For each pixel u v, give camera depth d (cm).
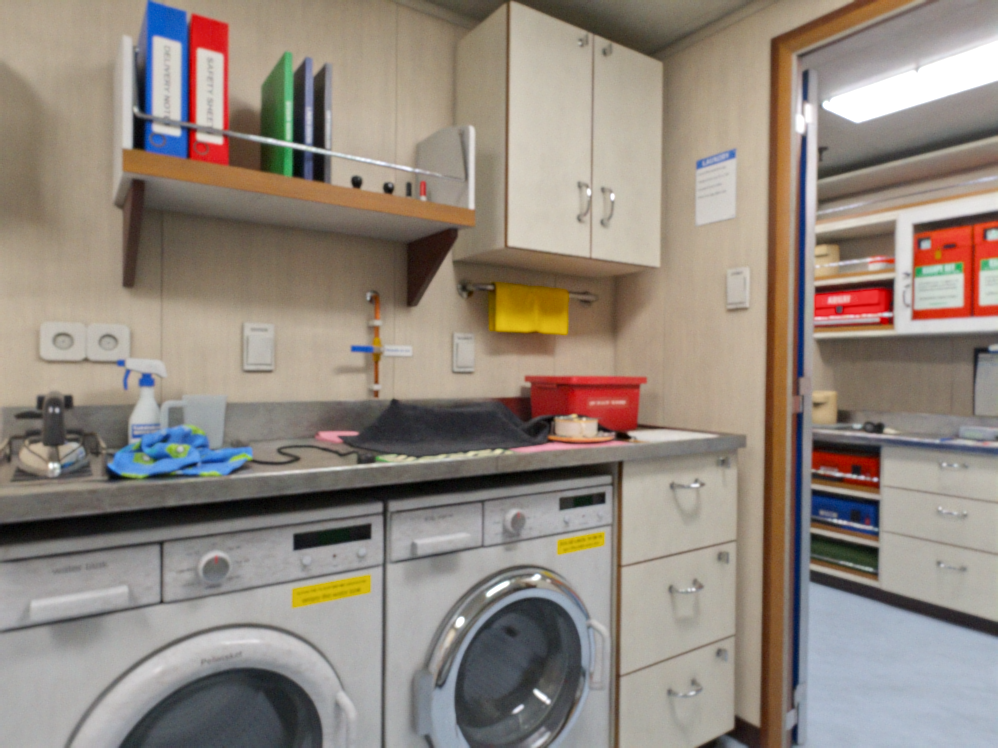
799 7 177.1
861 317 329.2
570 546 151.6
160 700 99.5
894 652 254.6
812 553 340.7
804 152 188.4
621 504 157.9
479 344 203.2
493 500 138.9
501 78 174.8
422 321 191.7
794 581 190.7
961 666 243.1
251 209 150.4
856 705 213.8
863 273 325.9
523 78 174.5
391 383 186.3
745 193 191.0
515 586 137.2
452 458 127.1
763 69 186.1
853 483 324.5
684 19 198.8
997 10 192.0
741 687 191.6
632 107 198.2
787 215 179.3
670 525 167.7
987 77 231.9
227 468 113.6
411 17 188.1
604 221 190.5
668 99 215.4
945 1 187.6
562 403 193.2
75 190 142.5
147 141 124.5
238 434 160.4
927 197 330.5
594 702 156.9
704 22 200.4
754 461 188.2
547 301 207.8
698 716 175.3
